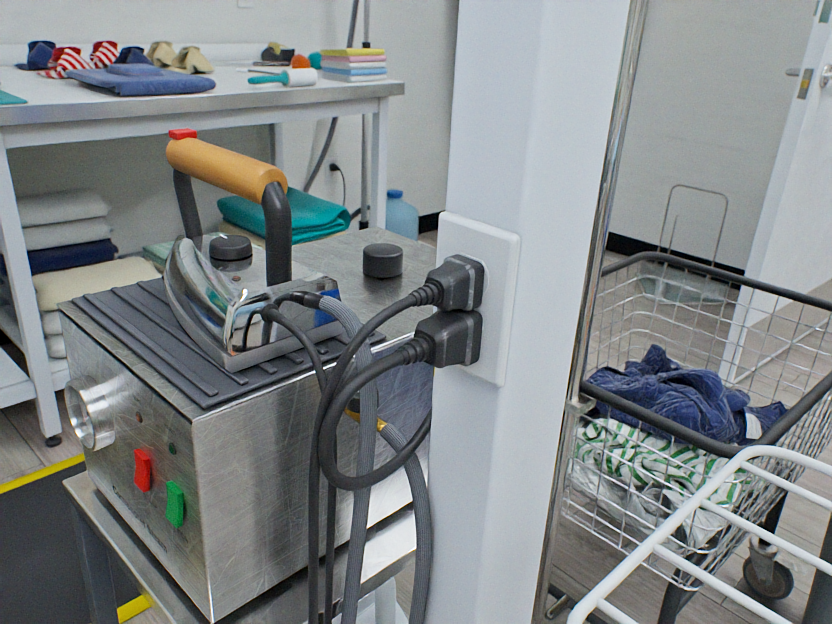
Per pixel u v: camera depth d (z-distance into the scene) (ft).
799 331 8.768
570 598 4.226
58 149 7.666
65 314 2.250
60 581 4.869
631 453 3.924
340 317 1.820
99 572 2.720
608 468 3.875
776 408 4.673
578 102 1.454
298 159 9.902
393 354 1.482
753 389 7.771
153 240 8.774
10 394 5.873
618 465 3.899
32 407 6.817
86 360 2.194
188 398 1.784
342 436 2.111
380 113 7.637
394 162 11.228
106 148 8.013
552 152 1.448
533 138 1.391
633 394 4.172
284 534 2.073
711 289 9.946
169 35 8.094
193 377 1.828
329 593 2.016
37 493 5.669
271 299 1.852
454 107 1.509
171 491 1.892
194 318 1.972
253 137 9.284
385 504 2.386
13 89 5.733
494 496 1.769
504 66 1.388
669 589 3.649
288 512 2.054
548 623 4.053
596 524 5.656
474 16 1.409
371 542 2.350
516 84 1.379
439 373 1.776
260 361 1.904
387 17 10.186
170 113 6.027
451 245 1.600
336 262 2.712
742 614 4.910
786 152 6.692
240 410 1.796
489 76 1.421
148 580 2.167
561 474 3.539
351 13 9.101
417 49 10.787
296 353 1.999
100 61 7.157
